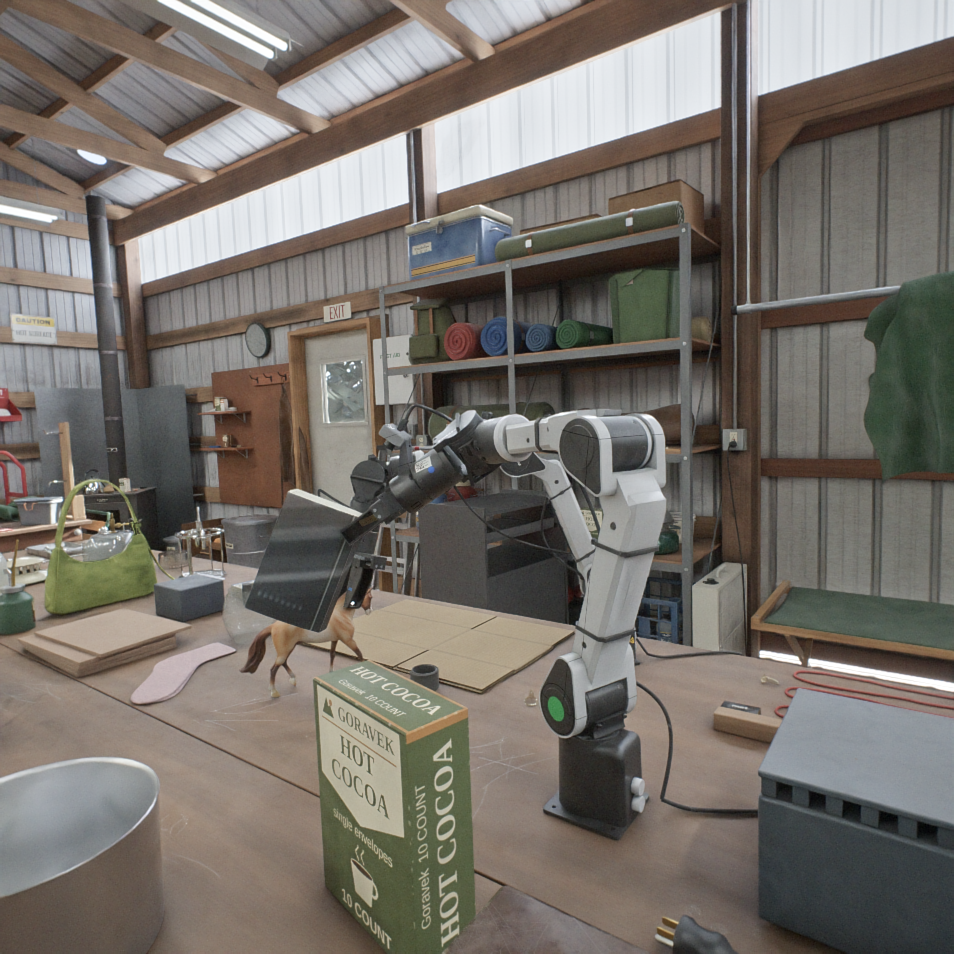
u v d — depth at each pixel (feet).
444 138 13.785
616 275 9.907
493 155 13.177
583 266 11.168
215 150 17.557
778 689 3.254
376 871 1.727
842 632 8.068
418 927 1.609
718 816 2.255
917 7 8.895
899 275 9.491
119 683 3.637
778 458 10.662
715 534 11.034
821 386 10.260
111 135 17.608
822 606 9.292
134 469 21.290
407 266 14.713
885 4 9.096
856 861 1.602
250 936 1.799
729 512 10.420
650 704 3.138
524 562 9.586
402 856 1.618
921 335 7.541
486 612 4.719
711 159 10.651
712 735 2.818
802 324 10.235
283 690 3.460
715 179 10.696
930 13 8.812
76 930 1.554
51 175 19.305
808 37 9.681
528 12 11.931
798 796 1.682
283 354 17.596
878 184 9.562
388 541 15.528
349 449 16.267
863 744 1.835
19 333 18.956
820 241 10.052
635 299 9.763
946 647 7.454
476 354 11.724
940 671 9.526
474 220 11.399
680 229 8.971
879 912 1.582
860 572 10.132
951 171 9.030
